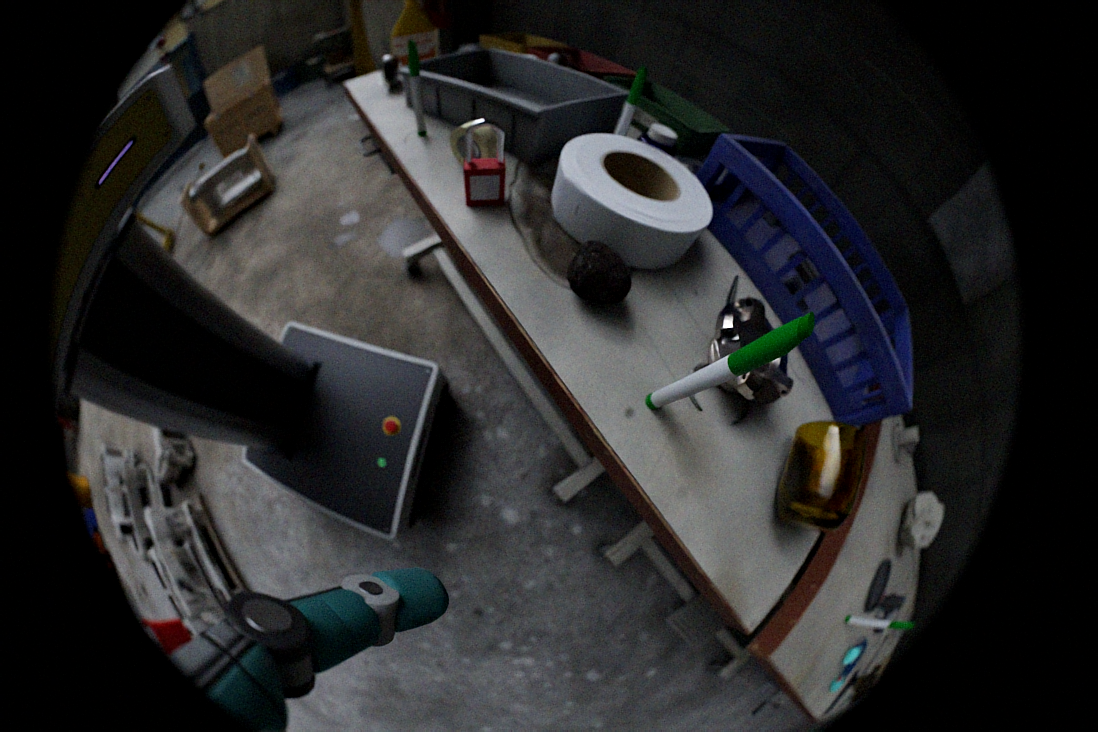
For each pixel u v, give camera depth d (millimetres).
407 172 270
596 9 373
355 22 716
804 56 161
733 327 177
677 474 181
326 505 530
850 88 132
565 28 472
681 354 220
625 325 223
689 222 210
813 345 224
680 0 238
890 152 136
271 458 540
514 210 259
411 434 644
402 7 848
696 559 155
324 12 1496
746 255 263
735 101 334
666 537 175
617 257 196
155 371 171
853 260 300
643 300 236
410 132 307
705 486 179
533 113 223
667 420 196
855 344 269
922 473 183
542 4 443
